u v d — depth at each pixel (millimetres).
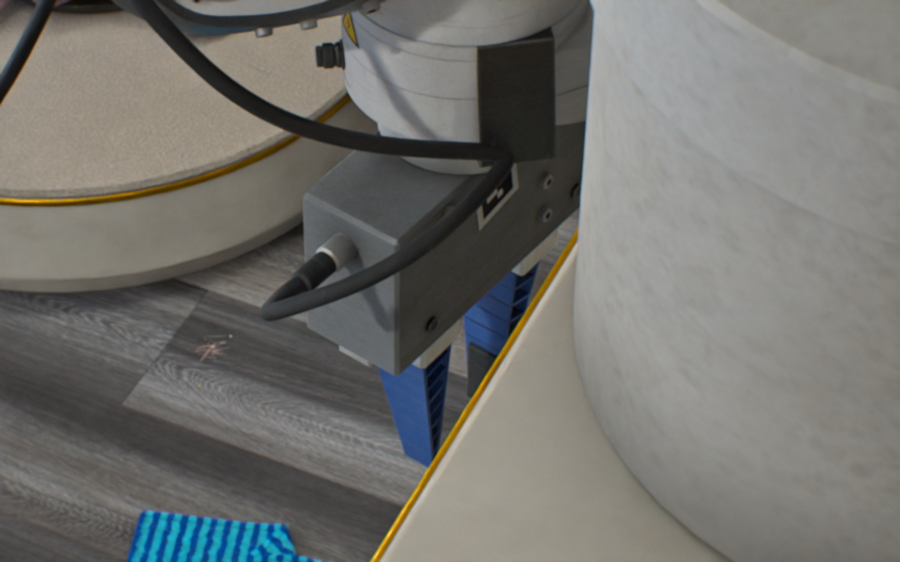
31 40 934
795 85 530
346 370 3045
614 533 655
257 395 3017
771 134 543
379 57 859
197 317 3118
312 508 2883
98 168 3044
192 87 3156
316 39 3224
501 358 708
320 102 3133
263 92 3147
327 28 3241
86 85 3163
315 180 3198
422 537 655
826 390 584
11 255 3100
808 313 573
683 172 583
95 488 2912
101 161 3054
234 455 2946
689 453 636
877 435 585
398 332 905
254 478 2918
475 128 865
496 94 851
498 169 861
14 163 3054
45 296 3151
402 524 663
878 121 521
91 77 3175
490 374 703
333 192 893
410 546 652
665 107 571
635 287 627
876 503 600
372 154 908
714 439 623
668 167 589
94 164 3050
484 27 836
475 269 934
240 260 3194
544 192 954
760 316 585
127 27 3250
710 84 551
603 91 621
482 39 838
